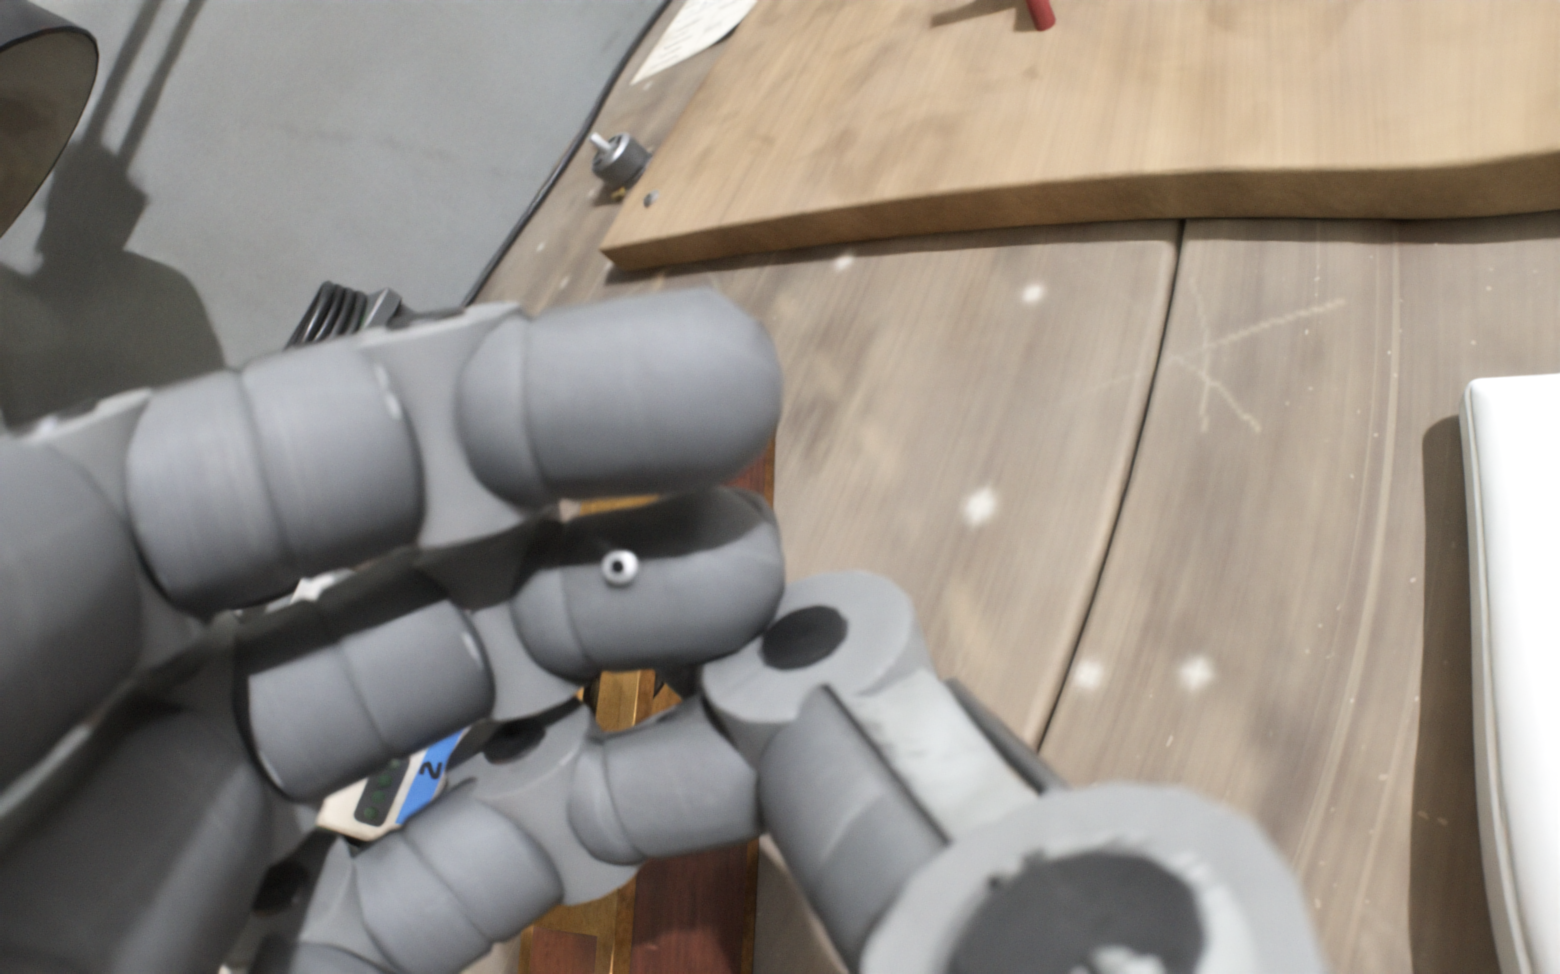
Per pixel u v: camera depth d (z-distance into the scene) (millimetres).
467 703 62
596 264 389
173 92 354
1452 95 120
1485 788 81
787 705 58
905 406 212
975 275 218
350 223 448
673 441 51
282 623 56
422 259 484
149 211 358
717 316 52
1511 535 89
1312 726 110
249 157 396
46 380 327
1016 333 199
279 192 413
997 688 157
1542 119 107
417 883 57
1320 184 140
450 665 60
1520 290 112
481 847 60
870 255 253
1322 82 143
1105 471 164
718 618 62
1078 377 180
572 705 73
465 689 61
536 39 515
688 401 50
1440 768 91
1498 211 117
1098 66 198
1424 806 90
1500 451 94
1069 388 180
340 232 444
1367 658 108
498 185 513
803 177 267
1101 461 166
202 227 383
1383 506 117
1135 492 157
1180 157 165
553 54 526
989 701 157
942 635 172
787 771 54
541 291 420
